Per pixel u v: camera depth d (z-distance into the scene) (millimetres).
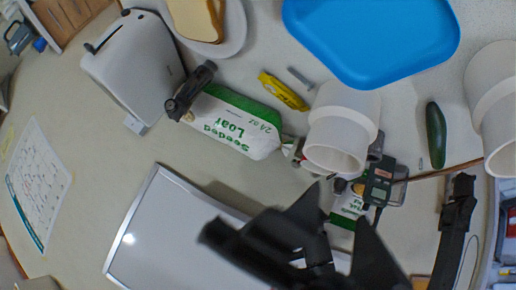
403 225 526
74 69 581
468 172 679
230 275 405
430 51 153
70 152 454
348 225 440
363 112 235
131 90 314
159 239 413
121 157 492
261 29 265
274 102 430
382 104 273
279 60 308
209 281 389
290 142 456
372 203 339
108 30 276
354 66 241
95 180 444
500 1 51
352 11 175
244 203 505
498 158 100
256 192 522
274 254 81
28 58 552
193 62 434
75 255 321
